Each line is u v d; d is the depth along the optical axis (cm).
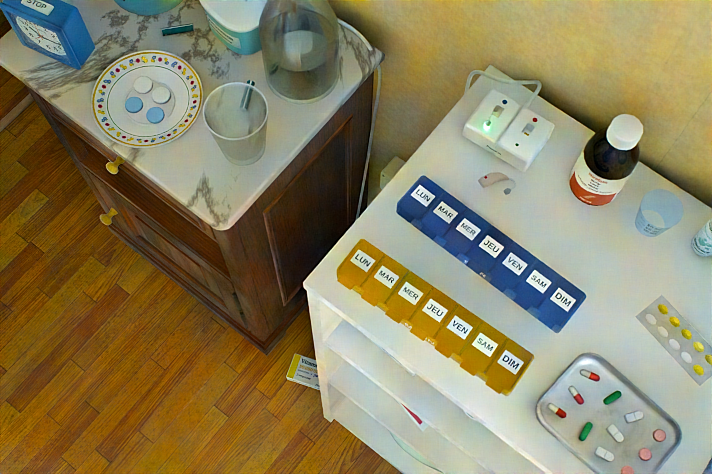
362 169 149.5
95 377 172.9
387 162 154.4
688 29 84.1
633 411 90.7
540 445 89.7
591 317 94.8
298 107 115.6
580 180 96.3
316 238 151.8
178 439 168.5
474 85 105.4
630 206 99.7
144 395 171.6
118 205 154.0
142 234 164.6
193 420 169.9
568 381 91.8
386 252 97.4
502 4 99.6
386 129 144.4
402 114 136.5
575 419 90.3
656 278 96.5
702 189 101.7
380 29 121.3
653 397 91.6
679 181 103.4
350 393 136.8
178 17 120.7
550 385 92.0
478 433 111.9
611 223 98.9
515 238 98.1
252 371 173.5
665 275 96.7
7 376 172.8
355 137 135.6
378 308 95.0
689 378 92.4
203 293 166.6
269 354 174.8
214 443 168.3
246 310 149.9
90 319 177.2
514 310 95.0
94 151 145.8
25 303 178.4
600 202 98.0
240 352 174.9
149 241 165.5
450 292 95.7
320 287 95.8
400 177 100.8
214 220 109.5
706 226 93.6
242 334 168.3
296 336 176.2
